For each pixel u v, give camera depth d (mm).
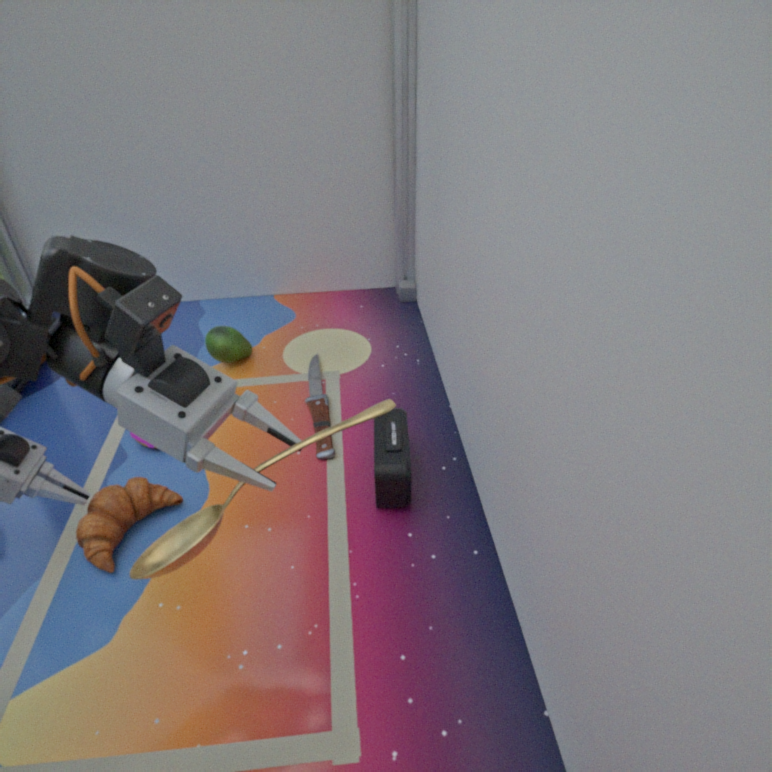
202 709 497
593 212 328
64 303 373
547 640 476
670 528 272
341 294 1198
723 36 206
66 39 882
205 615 576
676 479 264
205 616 575
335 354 996
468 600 584
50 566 629
